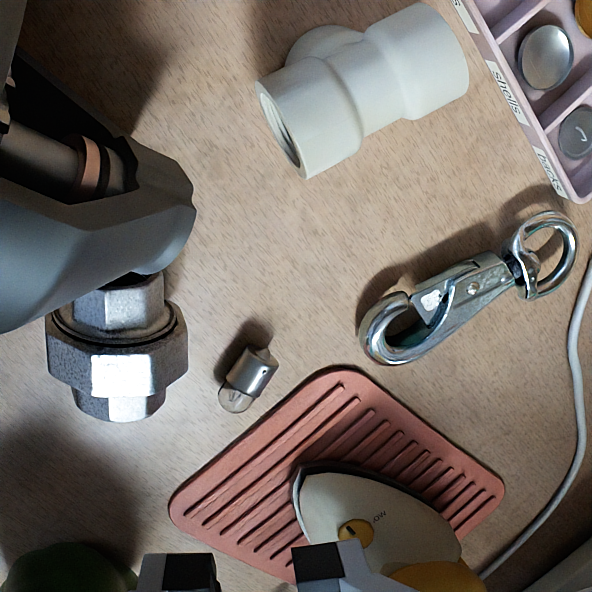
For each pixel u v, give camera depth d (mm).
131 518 254
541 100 304
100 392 193
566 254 313
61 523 240
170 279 250
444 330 288
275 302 269
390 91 225
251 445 270
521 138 307
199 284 255
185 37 241
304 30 259
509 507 350
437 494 320
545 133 294
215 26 245
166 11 237
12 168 168
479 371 319
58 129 209
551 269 328
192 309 255
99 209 155
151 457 255
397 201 286
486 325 316
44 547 237
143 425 252
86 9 226
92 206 153
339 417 284
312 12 260
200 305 256
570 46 301
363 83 222
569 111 298
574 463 362
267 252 265
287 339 274
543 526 368
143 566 107
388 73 225
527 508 357
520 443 342
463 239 302
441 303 288
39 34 220
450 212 297
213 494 264
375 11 270
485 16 286
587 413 361
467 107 293
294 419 277
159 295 216
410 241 291
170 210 188
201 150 249
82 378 193
